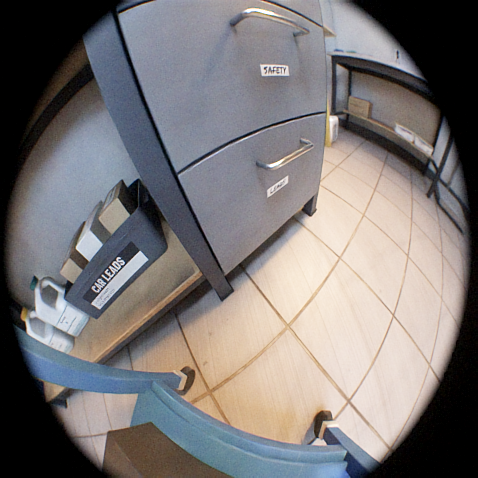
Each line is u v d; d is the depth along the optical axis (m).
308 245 0.510
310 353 0.320
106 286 0.300
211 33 0.083
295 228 0.566
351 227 0.497
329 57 0.666
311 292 0.416
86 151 0.338
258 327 0.401
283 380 0.299
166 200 0.204
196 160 0.195
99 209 0.322
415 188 0.484
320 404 0.228
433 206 0.350
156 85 0.097
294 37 0.116
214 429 0.135
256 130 0.221
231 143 0.202
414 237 0.349
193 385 0.331
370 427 0.115
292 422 0.222
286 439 0.195
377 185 0.589
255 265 0.520
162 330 0.450
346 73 0.736
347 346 0.290
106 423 0.202
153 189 0.181
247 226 0.328
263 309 0.428
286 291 0.441
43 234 0.277
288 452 0.092
